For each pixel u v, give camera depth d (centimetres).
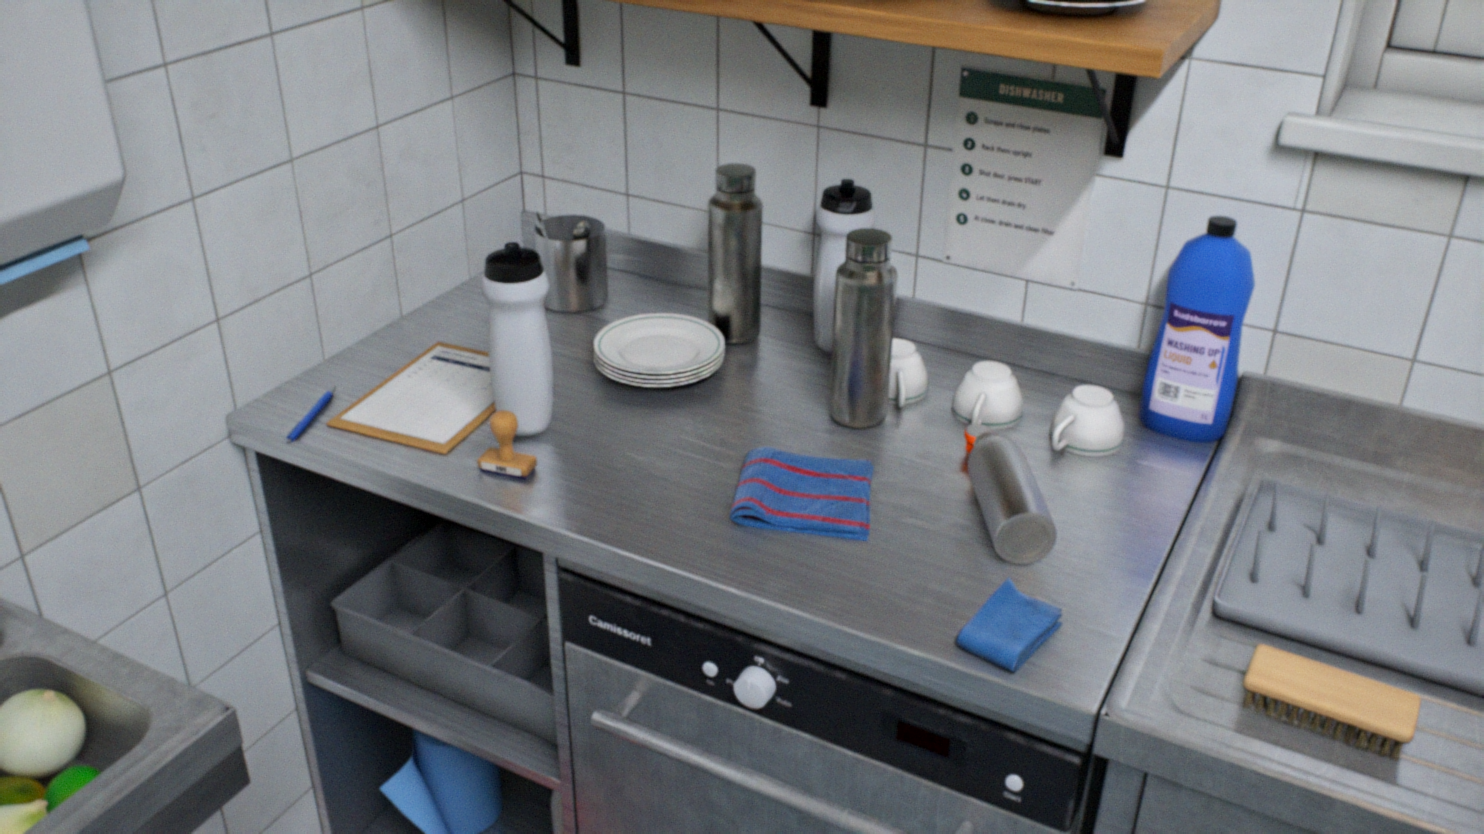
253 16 152.0
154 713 123.8
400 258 184.4
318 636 185.7
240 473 167.7
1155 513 146.0
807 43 171.6
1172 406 158.0
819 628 129.9
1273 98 147.4
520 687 170.9
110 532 152.0
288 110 159.9
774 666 136.7
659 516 144.4
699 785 151.6
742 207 170.3
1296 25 143.1
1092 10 134.3
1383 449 156.9
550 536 143.1
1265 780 112.4
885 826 132.4
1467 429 151.2
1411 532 143.1
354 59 167.5
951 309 177.1
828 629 129.4
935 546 140.1
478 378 170.2
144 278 147.5
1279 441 159.2
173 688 126.6
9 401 136.5
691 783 152.1
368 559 191.3
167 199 147.6
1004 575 135.8
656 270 198.2
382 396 165.9
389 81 174.0
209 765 123.6
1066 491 149.6
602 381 171.0
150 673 128.3
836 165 177.3
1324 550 140.1
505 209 203.0
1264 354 160.4
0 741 124.1
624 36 184.5
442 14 179.9
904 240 177.3
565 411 164.1
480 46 188.4
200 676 170.2
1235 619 129.3
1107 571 136.6
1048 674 122.7
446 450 155.2
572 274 185.4
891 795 137.2
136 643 159.5
